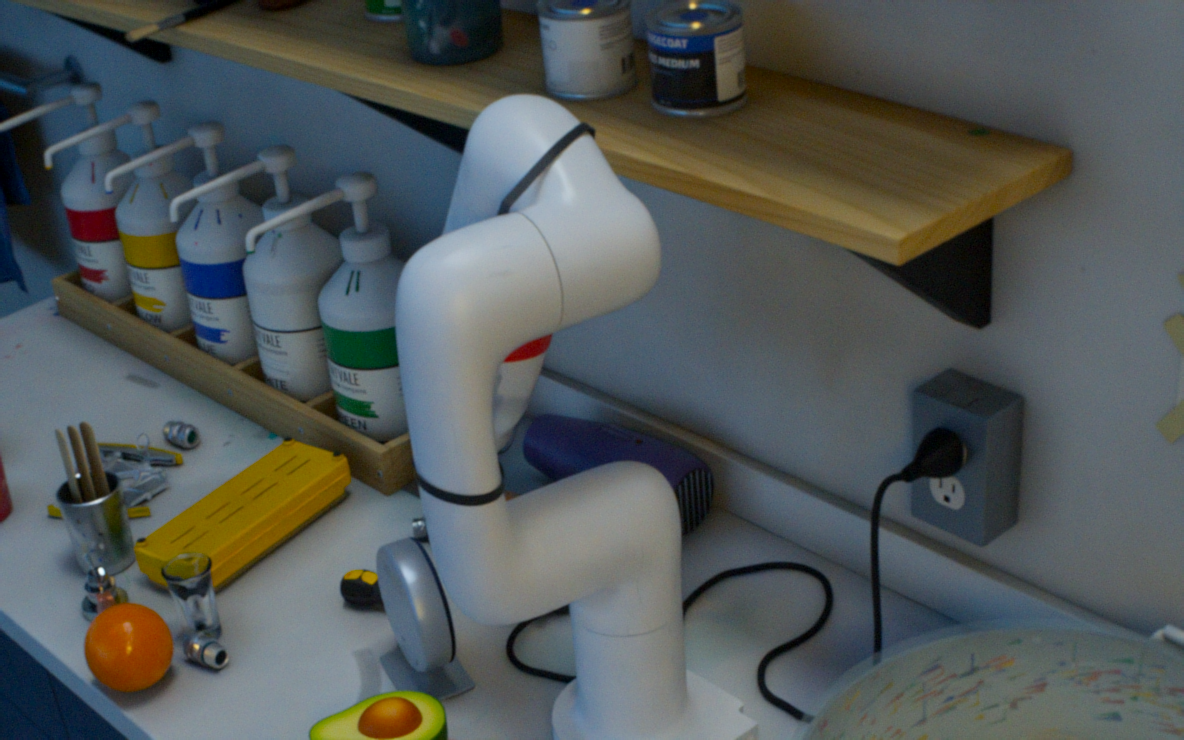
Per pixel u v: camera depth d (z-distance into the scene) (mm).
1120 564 1346
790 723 1419
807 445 1572
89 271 2134
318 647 1577
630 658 1257
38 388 2065
